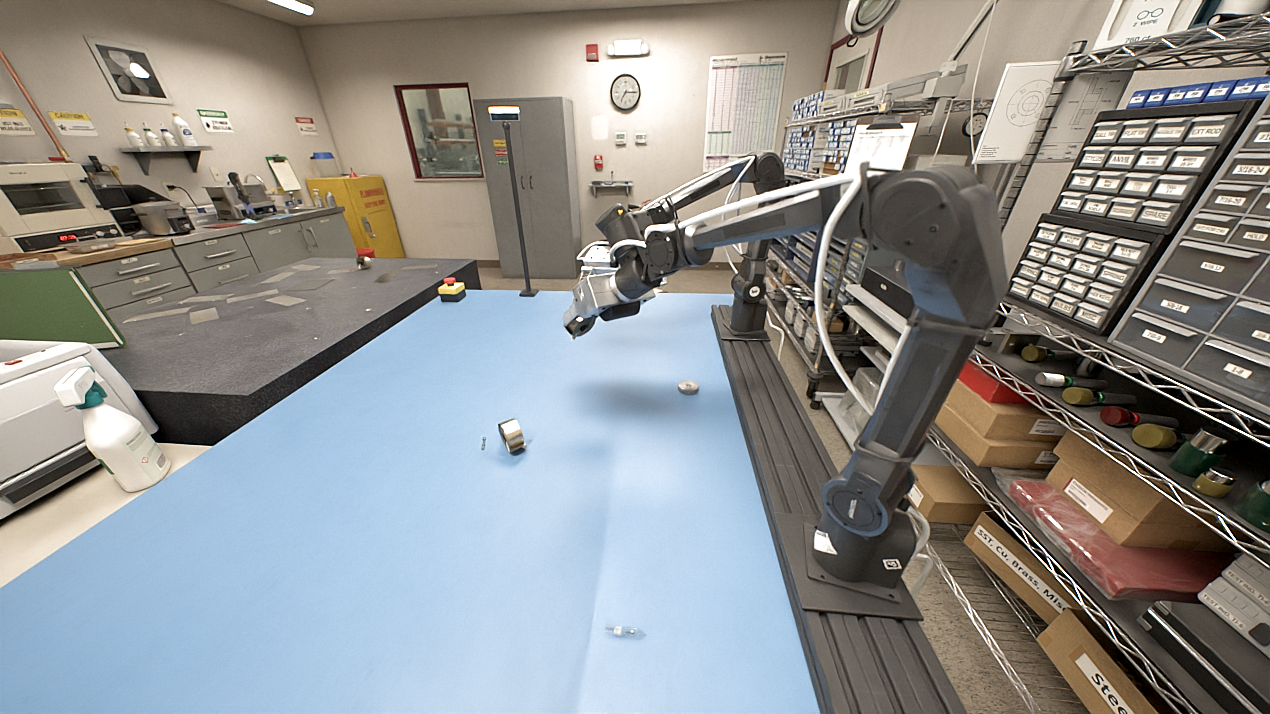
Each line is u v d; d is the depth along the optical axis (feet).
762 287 3.186
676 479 2.137
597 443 2.409
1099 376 3.195
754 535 1.823
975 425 3.756
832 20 11.630
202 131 10.552
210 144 10.748
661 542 1.799
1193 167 2.263
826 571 1.494
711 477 2.146
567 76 12.990
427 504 2.017
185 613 1.559
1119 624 2.471
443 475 2.195
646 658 1.393
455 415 2.690
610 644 1.434
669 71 12.637
